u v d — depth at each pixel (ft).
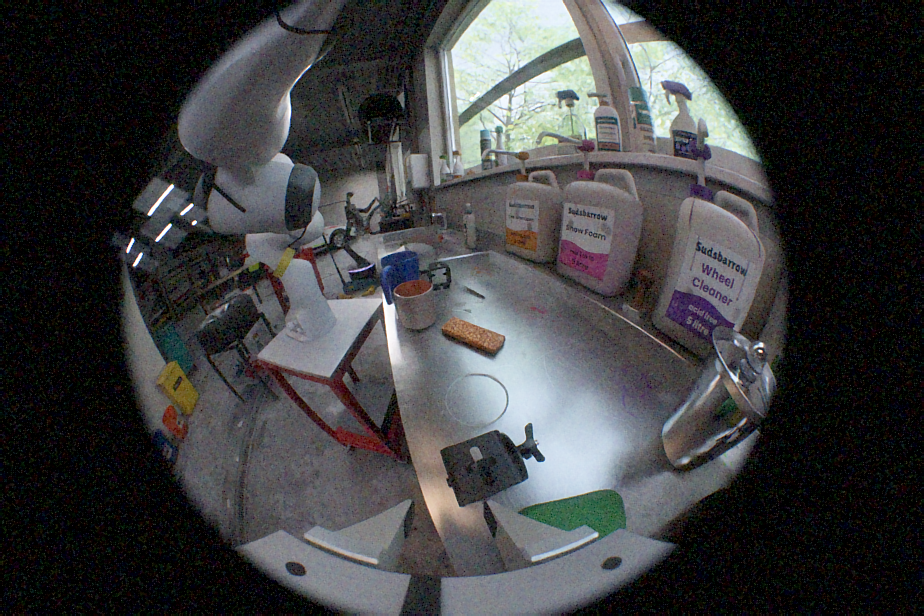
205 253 13.755
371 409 2.553
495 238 3.156
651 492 0.197
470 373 0.919
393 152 14.469
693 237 0.429
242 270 7.053
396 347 1.123
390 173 17.261
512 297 1.557
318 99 5.959
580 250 1.217
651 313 0.880
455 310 1.446
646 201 0.912
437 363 0.995
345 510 1.570
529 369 0.898
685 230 0.469
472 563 0.195
